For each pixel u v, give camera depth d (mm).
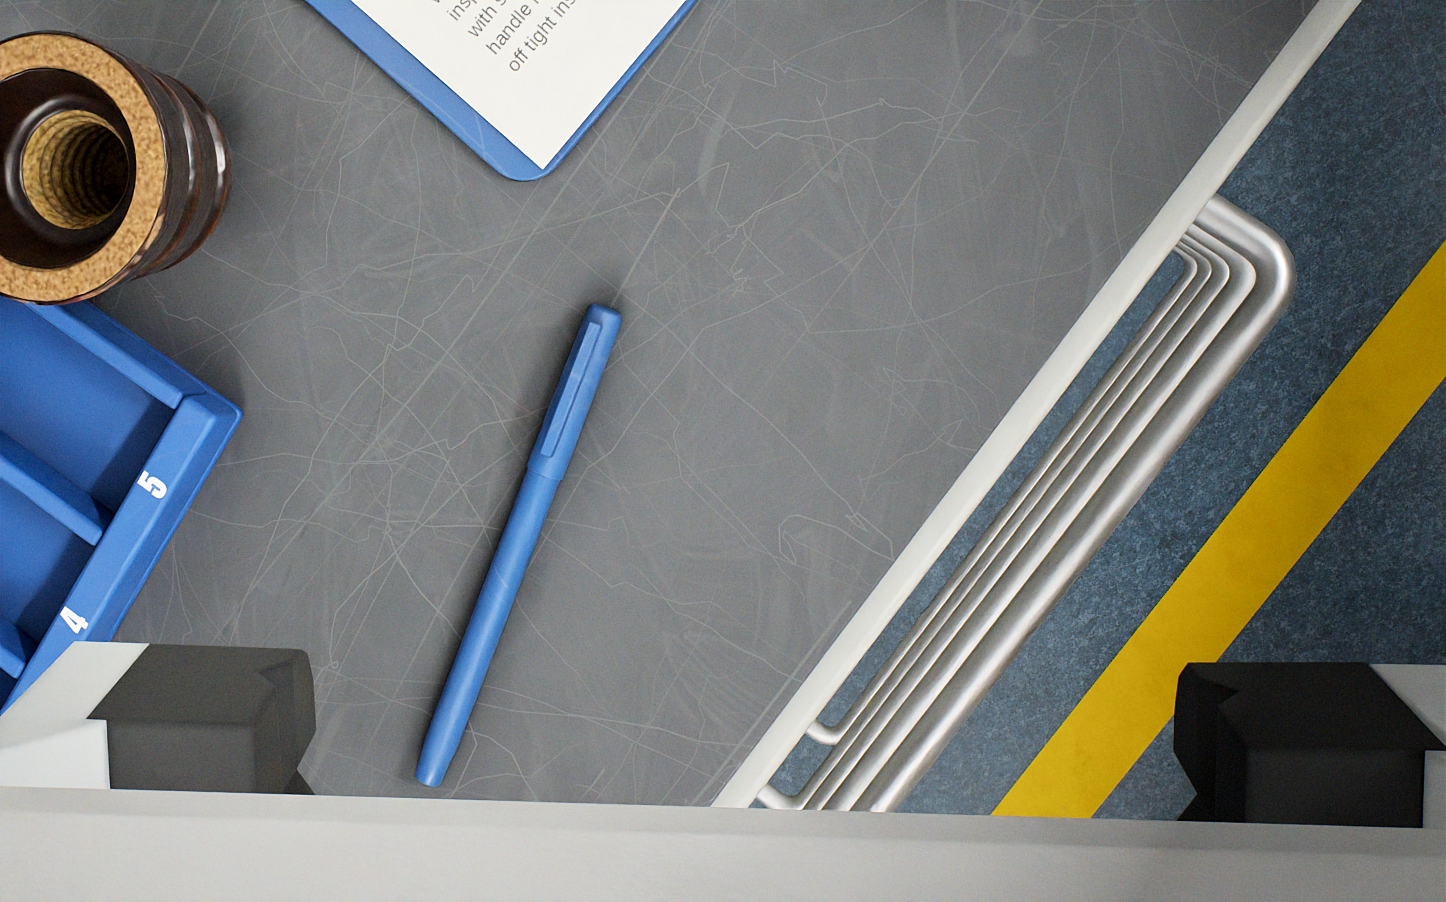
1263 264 628
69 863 76
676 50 585
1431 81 1374
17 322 648
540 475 589
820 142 572
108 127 574
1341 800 108
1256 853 73
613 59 587
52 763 116
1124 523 1440
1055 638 1456
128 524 616
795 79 574
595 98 589
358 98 616
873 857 74
